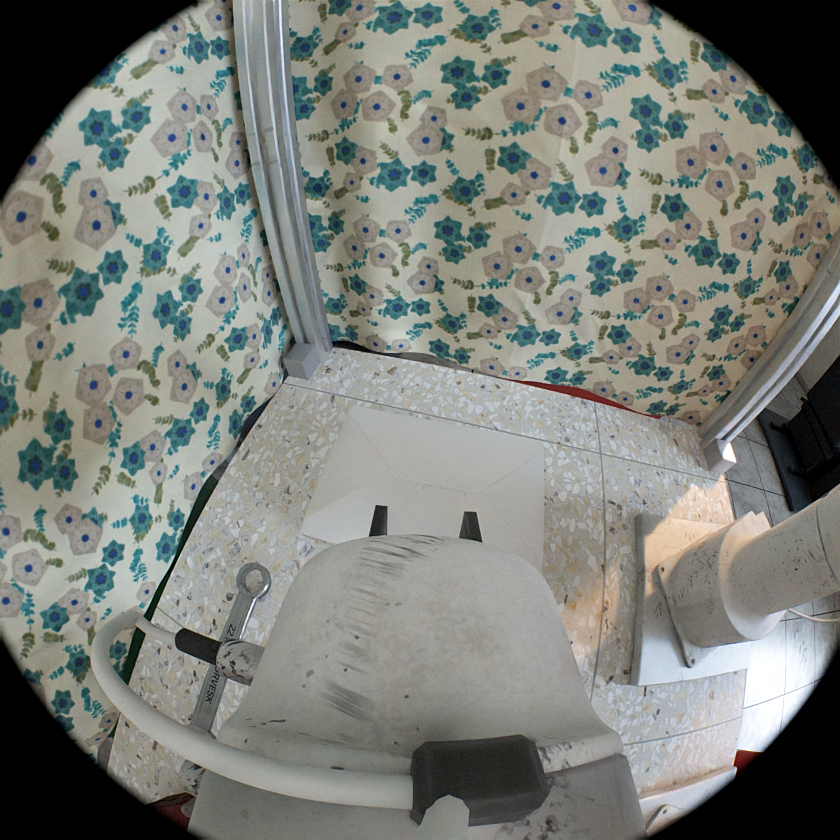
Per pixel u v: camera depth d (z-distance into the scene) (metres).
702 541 0.235
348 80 0.176
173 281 0.209
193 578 0.242
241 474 0.325
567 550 0.281
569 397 0.415
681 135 0.139
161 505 0.242
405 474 0.280
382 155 0.240
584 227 0.248
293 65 0.161
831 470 0.810
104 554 0.163
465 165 0.238
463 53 0.145
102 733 0.090
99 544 0.158
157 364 0.211
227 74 0.136
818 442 0.923
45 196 0.061
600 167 0.195
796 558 0.102
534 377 0.426
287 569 0.263
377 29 0.128
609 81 0.126
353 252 0.345
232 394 0.338
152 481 0.230
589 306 0.320
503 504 0.262
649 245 0.241
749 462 1.207
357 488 0.269
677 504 0.306
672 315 0.282
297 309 0.383
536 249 0.279
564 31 0.099
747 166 0.119
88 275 0.121
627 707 0.169
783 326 0.201
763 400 0.254
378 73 0.168
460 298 0.364
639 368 0.355
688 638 0.185
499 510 0.258
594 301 0.313
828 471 0.891
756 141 0.094
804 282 0.155
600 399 0.635
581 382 0.419
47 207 0.067
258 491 0.313
